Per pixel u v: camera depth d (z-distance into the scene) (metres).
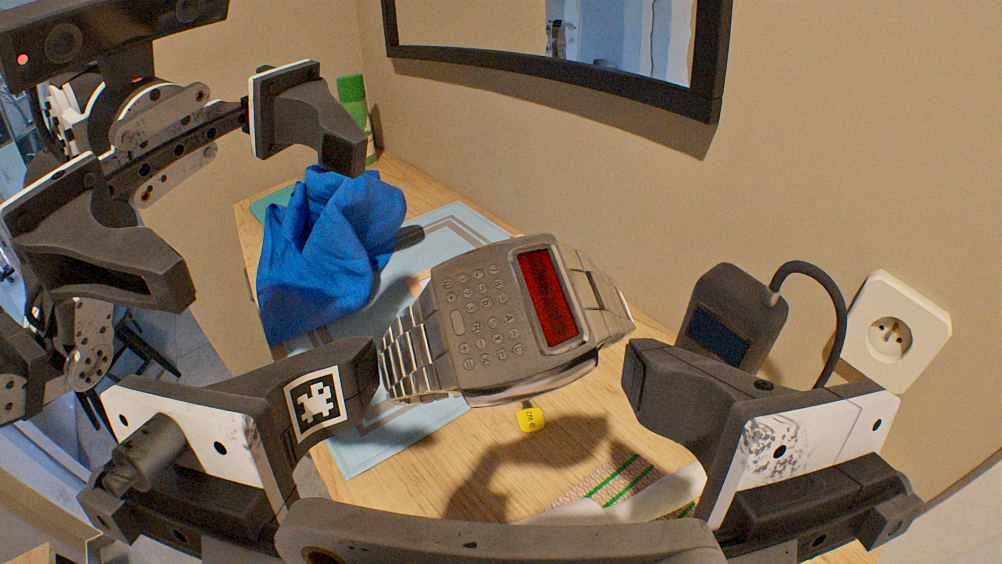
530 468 0.308
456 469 0.310
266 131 0.174
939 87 0.122
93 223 0.084
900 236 0.181
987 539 0.122
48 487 0.629
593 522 0.218
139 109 0.119
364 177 0.449
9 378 0.126
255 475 0.055
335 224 0.433
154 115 0.122
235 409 0.057
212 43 0.561
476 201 0.651
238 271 0.844
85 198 0.087
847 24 0.154
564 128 0.424
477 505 0.284
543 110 0.437
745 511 0.051
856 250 0.216
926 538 0.176
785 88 0.215
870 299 0.207
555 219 0.509
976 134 0.112
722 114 0.270
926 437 0.187
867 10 0.138
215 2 0.140
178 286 0.094
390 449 0.323
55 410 1.034
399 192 0.493
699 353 0.272
